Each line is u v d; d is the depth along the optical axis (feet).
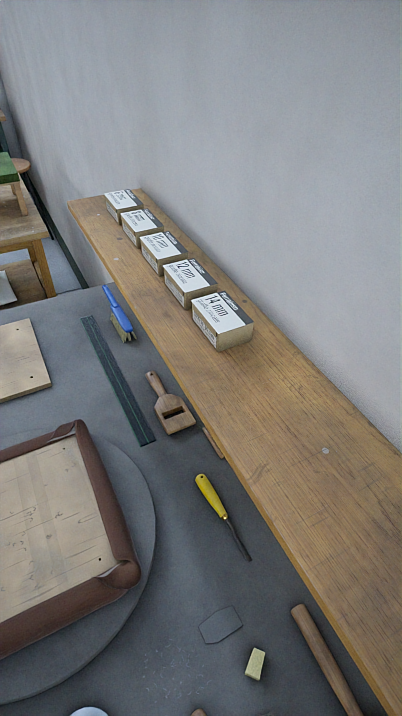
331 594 1.457
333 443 1.917
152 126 3.268
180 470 3.622
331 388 2.163
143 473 3.593
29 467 3.260
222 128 2.383
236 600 2.894
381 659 1.322
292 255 2.164
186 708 2.466
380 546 1.581
